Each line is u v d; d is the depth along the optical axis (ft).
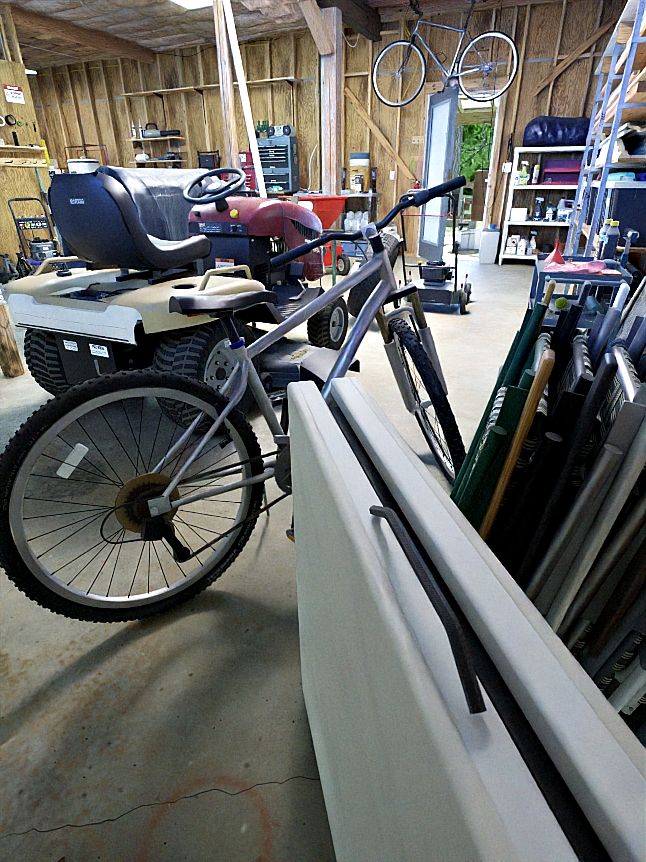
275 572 4.692
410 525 1.605
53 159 30.454
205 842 2.745
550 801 0.879
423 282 14.209
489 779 0.816
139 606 4.208
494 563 1.284
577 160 20.105
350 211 23.998
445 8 19.856
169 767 3.110
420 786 0.991
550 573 2.419
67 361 6.889
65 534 5.220
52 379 7.442
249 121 13.663
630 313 9.697
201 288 6.152
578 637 2.703
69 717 3.407
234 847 2.723
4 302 8.944
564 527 2.267
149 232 11.167
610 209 10.201
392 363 5.257
